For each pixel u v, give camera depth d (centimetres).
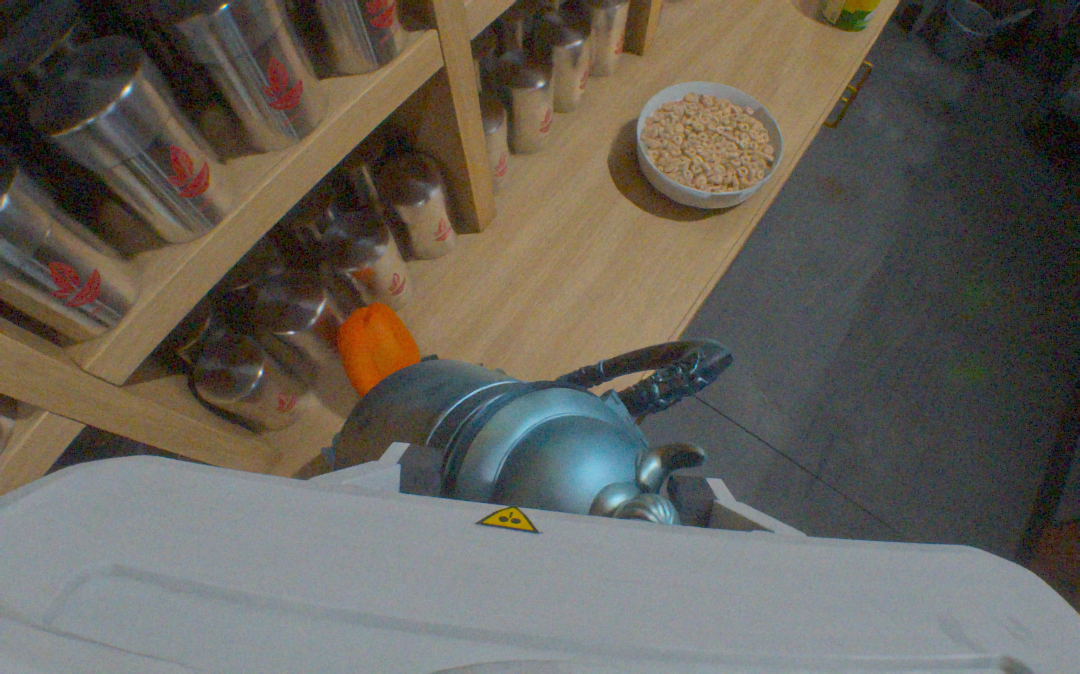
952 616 8.3
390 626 7.5
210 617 7.2
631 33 71.5
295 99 32.3
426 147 54.9
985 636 7.7
